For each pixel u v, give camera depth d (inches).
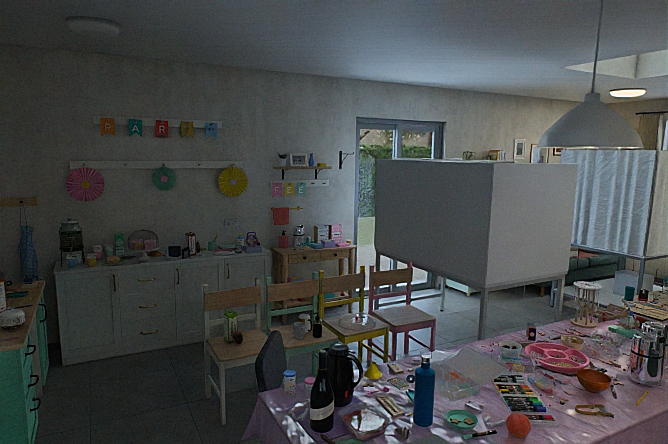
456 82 203.27
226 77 173.07
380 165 176.39
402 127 216.72
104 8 103.35
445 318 195.84
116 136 158.73
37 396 129.45
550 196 141.03
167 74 163.43
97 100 154.52
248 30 120.42
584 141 74.33
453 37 124.40
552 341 99.52
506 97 241.01
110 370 145.49
